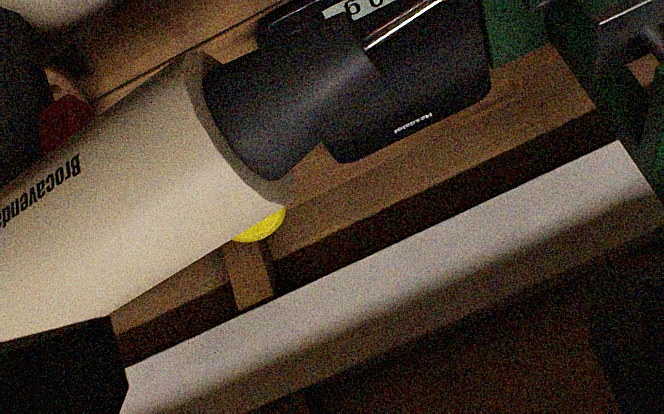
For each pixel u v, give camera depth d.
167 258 0.213
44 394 0.061
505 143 0.722
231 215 0.204
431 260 0.644
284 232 0.762
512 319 0.640
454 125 0.689
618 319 0.065
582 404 0.589
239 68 0.202
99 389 0.072
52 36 0.334
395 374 0.654
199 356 0.679
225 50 0.493
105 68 0.467
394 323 0.629
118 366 0.077
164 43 0.467
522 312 0.640
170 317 0.762
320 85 0.195
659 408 0.058
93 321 0.073
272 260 0.746
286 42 0.201
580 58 0.532
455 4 0.508
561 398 0.597
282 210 0.614
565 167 0.641
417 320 0.624
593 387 0.592
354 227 0.737
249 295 0.698
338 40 0.194
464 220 0.651
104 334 0.075
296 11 0.461
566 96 0.722
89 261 0.208
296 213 0.768
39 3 0.316
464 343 0.645
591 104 0.709
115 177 0.198
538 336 0.626
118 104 0.212
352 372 0.644
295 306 0.669
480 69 0.591
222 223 0.206
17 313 0.218
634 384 0.062
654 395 0.058
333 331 0.645
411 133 0.641
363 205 0.745
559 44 0.562
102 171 0.200
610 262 0.634
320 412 0.658
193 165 0.192
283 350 0.653
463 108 0.635
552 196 0.633
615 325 0.066
